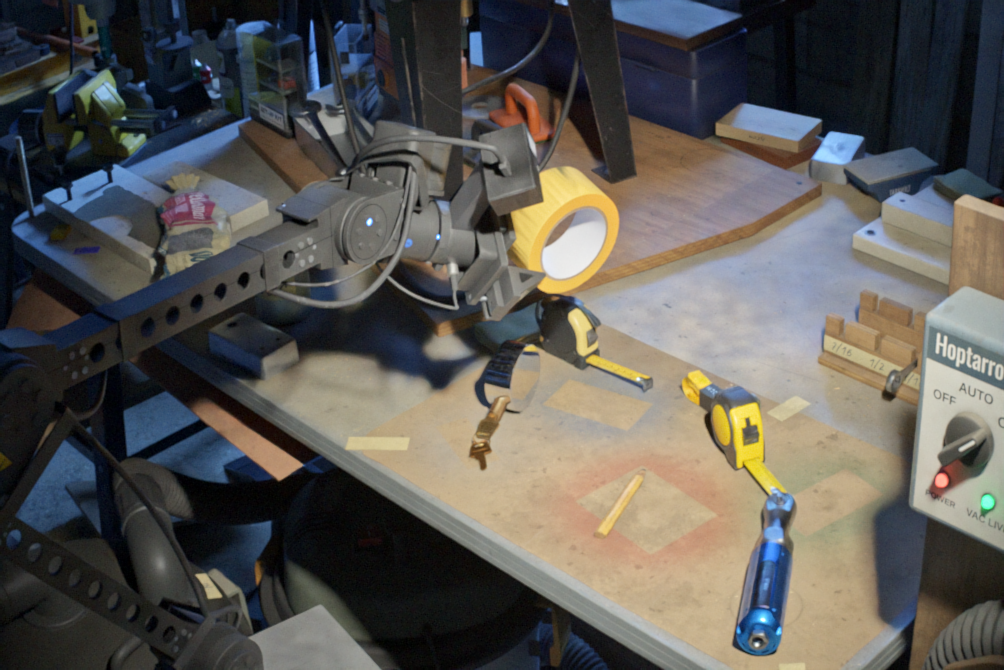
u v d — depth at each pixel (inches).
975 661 46.16
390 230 56.75
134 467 84.70
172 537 51.08
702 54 92.83
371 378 74.12
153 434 139.33
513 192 55.77
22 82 145.27
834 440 67.26
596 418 70.02
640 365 73.60
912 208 81.62
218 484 92.71
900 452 66.15
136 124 102.52
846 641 56.12
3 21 165.83
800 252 82.27
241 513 93.35
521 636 87.17
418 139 54.86
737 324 76.30
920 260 79.12
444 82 82.06
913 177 86.82
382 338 77.26
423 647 85.16
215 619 54.77
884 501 63.23
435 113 82.31
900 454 66.02
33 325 89.97
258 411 74.14
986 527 46.04
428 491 66.06
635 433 68.81
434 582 85.09
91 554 83.46
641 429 69.04
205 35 169.02
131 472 84.25
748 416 65.25
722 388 71.44
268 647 66.33
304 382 74.17
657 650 57.33
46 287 92.05
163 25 104.29
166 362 82.59
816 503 63.50
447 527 65.13
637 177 89.47
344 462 69.65
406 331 77.70
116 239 86.57
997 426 44.44
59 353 46.56
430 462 67.88
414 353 75.85
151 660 76.46
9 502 44.84
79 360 47.28
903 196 82.91
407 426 70.40
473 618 86.03
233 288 51.98
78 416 46.59
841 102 148.08
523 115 96.96
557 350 74.25
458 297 78.18
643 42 95.04
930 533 51.24
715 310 77.60
